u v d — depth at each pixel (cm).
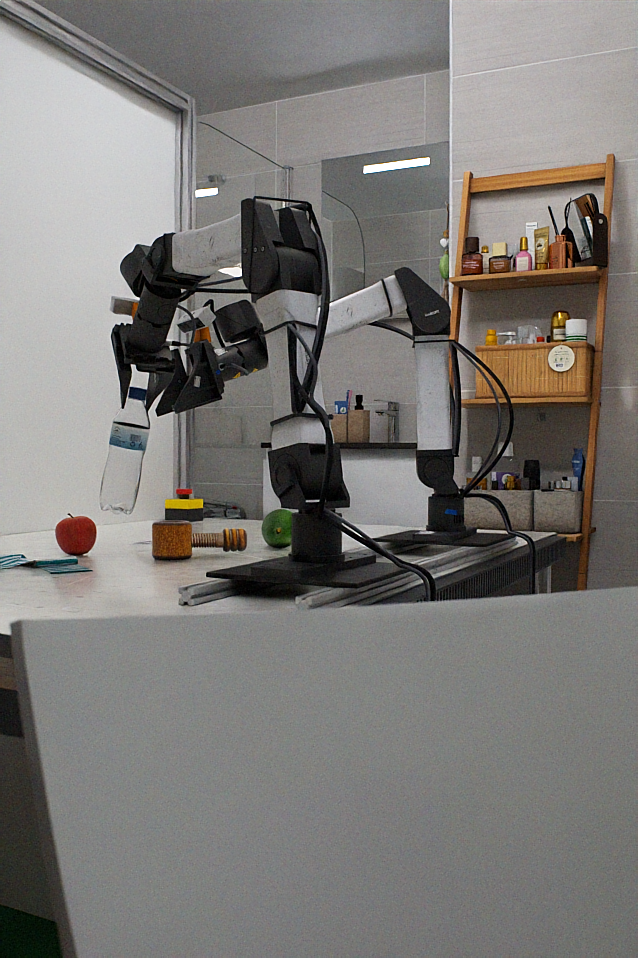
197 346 149.0
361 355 332.7
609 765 31.7
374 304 156.1
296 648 26.9
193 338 146.7
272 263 111.9
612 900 30.4
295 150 343.1
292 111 343.4
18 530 187.5
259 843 24.1
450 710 29.2
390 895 26.1
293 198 343.9
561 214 246.2
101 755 22.1
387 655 28.6
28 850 124.7
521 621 31.7
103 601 102.8
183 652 24.7
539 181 245.3
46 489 194.8
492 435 255.9
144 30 286.8
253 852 23.9
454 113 258.8
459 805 28.3
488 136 254.6
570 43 243.9
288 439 111.7
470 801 28.6
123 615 94.0
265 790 24.7
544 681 31.4
